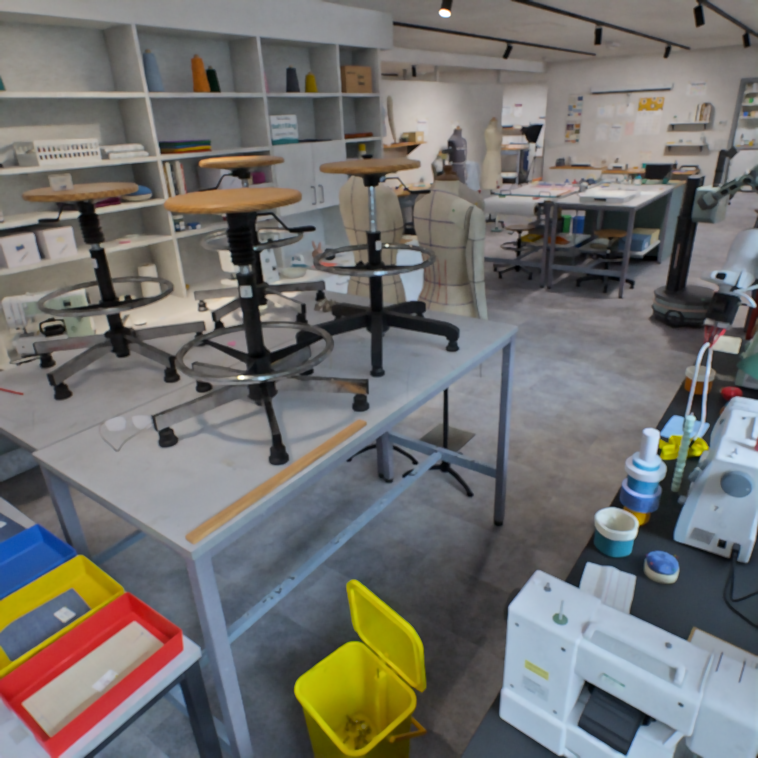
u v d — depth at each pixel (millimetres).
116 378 1997
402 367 1985
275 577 2479
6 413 1783
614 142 10585
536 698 1016
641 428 3496
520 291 6232
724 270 1676
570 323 5246
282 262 4482
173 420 1548
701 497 1425
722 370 2469
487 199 6176
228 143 4173
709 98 9505
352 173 1784
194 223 3842
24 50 3032
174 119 3796
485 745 1050
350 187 2714
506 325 2331
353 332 2328
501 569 2469
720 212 4693
